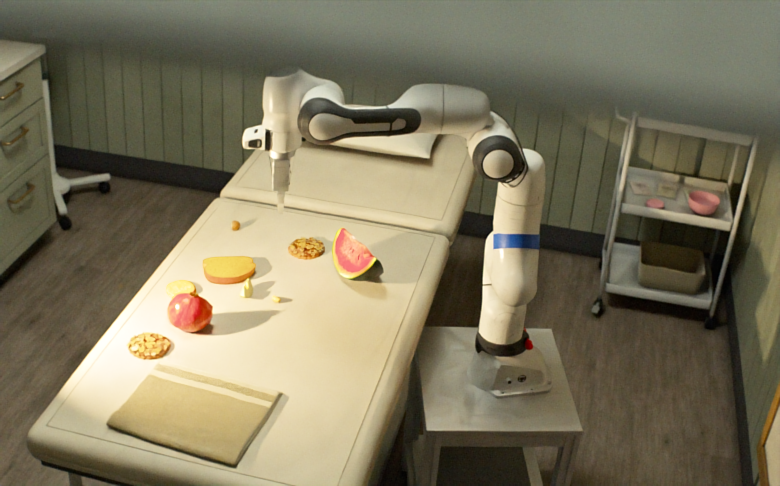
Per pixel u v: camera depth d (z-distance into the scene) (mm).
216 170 4419
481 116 2174
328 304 2488
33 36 187
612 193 4049
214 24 166
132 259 3948
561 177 4067
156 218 4244
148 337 2286
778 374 2833
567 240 4202
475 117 2171
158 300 2449
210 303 2453
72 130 4484
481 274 4034
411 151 3173
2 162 3470
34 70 3575
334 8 160
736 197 3932
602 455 3133
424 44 160
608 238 4054
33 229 3779
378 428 2123
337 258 2612
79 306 3639
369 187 3048
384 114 2101
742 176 3883
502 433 2409
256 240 2731
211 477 1943
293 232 2784
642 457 3133
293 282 2562
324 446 2039
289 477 1955
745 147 166
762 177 3574
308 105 2075
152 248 4031
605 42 153
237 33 166
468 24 157
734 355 3569
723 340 3734
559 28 154
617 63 154
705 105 155
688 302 3749
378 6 159
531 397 2524
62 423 2032
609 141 3944
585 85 158
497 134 2184
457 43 159
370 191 3026
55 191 4202
